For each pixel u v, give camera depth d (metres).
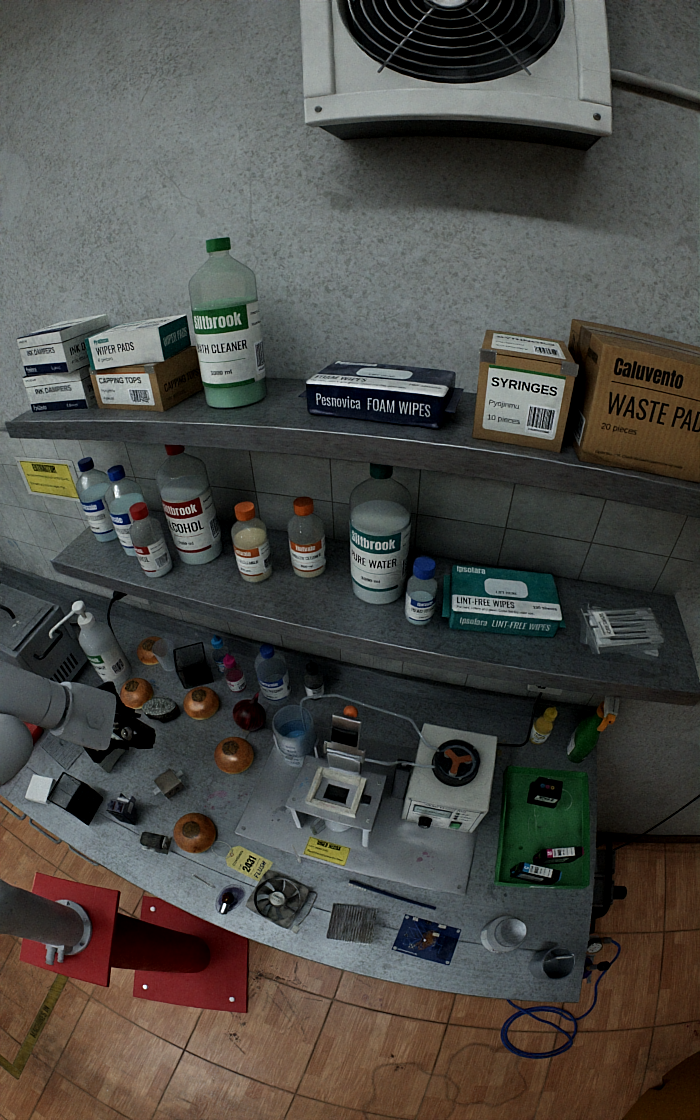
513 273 0.483
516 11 0.215
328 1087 0.739
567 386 0.402
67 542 1.149
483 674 0.611
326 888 0.696
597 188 0.376
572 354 0.466
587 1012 0.837
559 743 0.907
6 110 0.427
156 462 0.856
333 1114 0.650
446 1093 0.691
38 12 0.279
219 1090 0.703
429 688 1.011
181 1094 0.668
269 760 0.914
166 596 0.734
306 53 0.283
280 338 0.636
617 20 0.207
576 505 0.644
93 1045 0.758
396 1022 0.933
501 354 0.408
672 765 0.978
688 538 0.602
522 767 0.842
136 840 0.756
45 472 0.990
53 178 0.524
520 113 0.280
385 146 0.422
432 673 0.993
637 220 0.381
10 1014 0.756
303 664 1.101
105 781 0.859
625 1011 0.799
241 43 0.348
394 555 0.637
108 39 0.341
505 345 0.436
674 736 0.903
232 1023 0.924
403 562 0.660
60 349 0.561
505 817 0.783
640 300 0.442
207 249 0.465
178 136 0.458
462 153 0.403
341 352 0.624
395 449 0.475
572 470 0.423
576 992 0.472
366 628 0.661
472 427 0.499
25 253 0.633
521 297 0.499
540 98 0.262
